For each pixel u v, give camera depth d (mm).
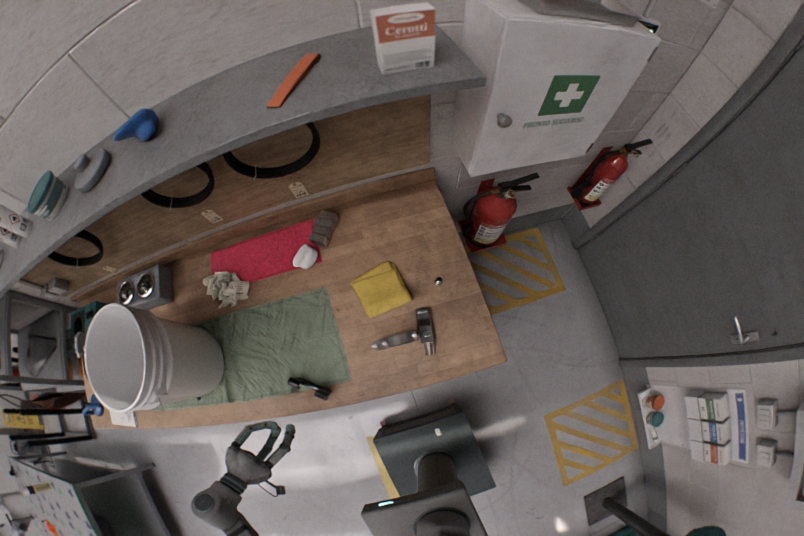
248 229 964
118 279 921
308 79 375
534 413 1557
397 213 983
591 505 1292
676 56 536
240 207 839
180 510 1328
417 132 761
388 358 845
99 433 1495
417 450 1268
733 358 721
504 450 1496
